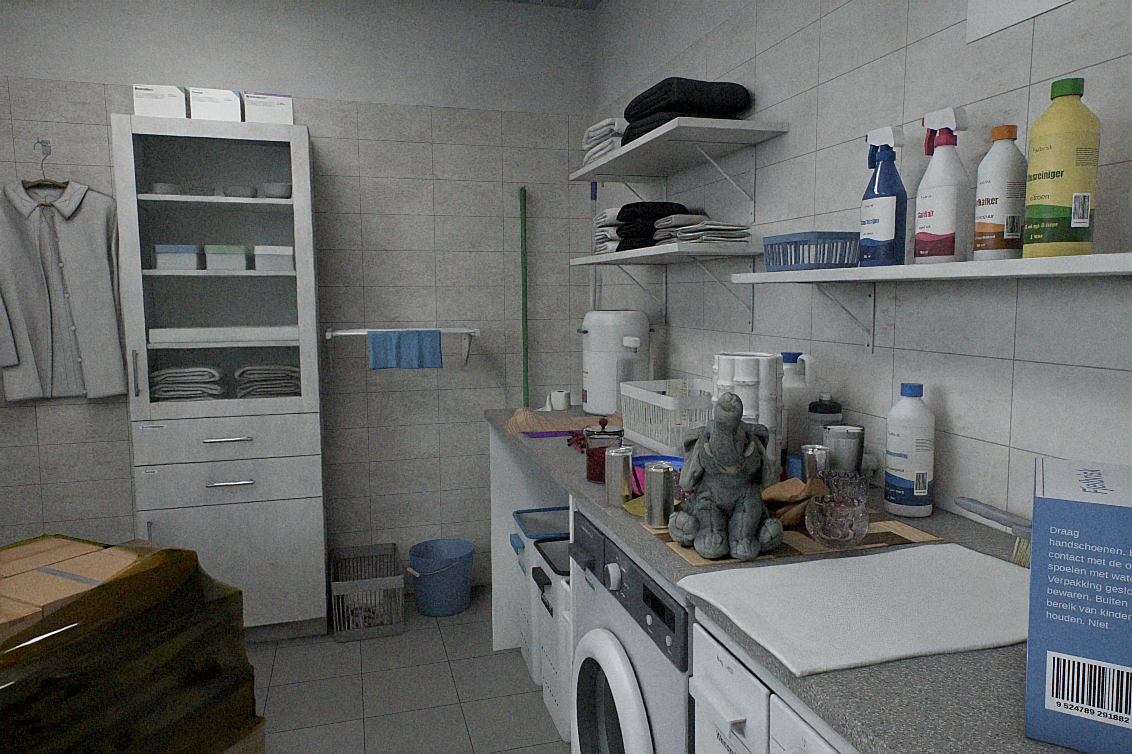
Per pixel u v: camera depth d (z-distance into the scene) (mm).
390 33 3245
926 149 1369
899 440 1456
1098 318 1197
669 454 1976
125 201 2692
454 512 3497
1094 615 713
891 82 1618
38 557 2168
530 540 2585
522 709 2507
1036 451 1309
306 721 2454
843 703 808
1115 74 1163
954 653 920
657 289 2845
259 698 2597
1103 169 1183
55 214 2903
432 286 3378
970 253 1429
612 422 2488
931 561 1215
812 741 887
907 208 1582
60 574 2041
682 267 2629
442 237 3371
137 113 2751
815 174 1880
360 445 3356
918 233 1356
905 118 1581
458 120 3345
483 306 3448
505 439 2851
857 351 1748
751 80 2156
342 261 3266
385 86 3258
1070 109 1090
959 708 801
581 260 2706
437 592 3194
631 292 3103
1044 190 1105
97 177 2996
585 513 1716
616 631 1546
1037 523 728
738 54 2222
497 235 3436
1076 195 1087
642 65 2938
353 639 3000
